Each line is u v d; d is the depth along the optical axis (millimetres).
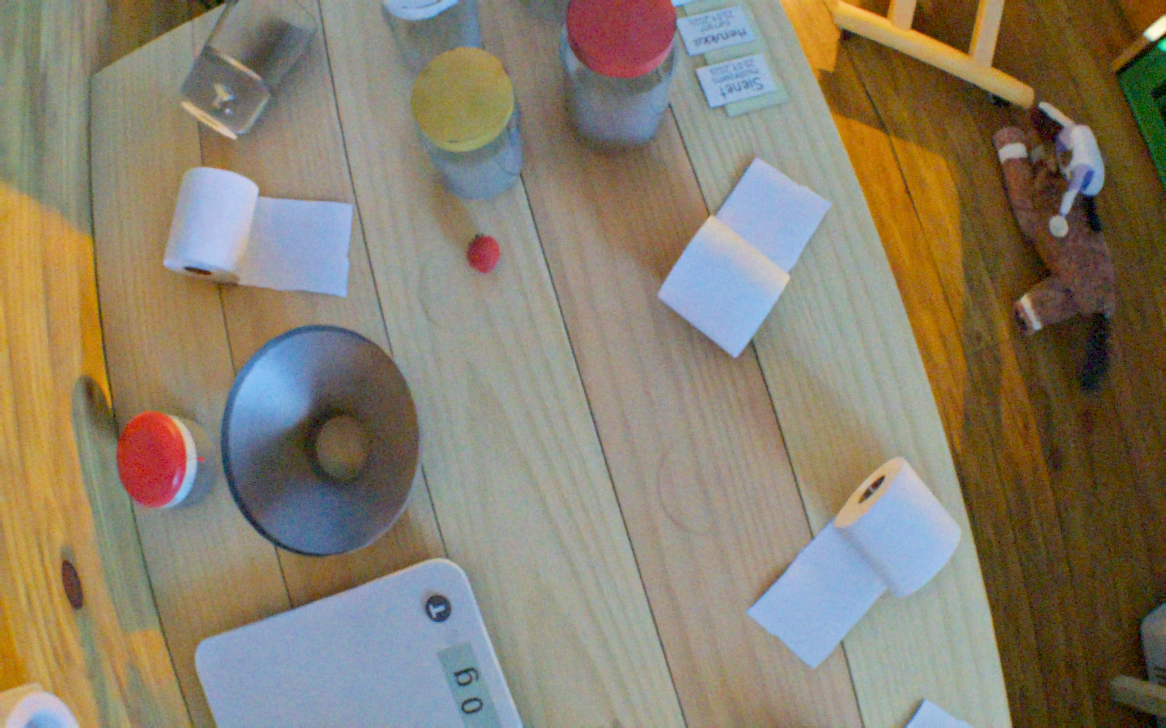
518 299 561
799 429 550
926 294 1497
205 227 504
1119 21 1628
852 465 547
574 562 534
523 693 520
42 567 388
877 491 498
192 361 550
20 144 458
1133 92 1549
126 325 554
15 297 427
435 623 508
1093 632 1394
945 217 1523
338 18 594
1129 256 1524
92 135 579
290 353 505
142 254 562
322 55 589
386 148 577
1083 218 1331
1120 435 1460
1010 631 1396
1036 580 1412
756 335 560
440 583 513
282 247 563
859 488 542
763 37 596
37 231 471
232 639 502
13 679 327
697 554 536
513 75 587
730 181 577
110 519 496
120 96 584
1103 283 1304
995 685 522
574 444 546
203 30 594
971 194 1532
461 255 565
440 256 565
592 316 560
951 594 533
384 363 502
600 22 463
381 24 593
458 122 477
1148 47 1472
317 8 596
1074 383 1475
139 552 526
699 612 530
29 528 386
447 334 556
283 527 488
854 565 534
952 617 530
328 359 511
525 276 563
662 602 531
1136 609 1401
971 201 1530
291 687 499
